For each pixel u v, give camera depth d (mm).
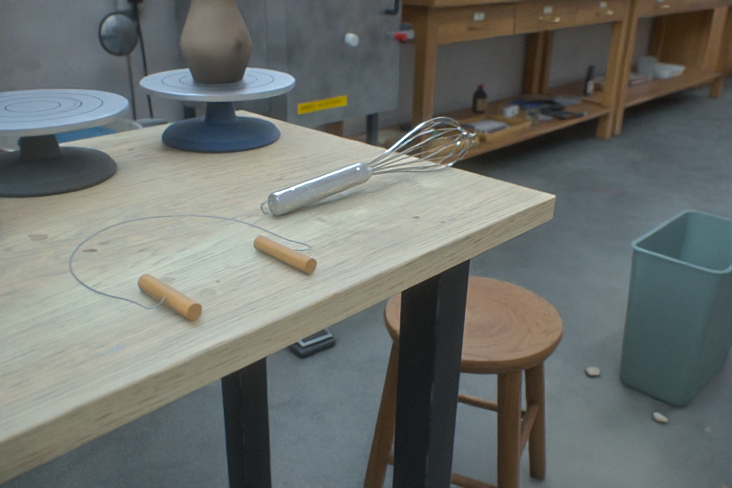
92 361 407
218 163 767
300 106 2055
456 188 704
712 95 4992
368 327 1943
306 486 1375
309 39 2006
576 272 2291
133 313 460
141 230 590
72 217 614
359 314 2010
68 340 428
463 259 600
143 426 1534
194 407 1599
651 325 1603
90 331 438
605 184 3134
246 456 1070
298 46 1985
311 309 479
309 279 511
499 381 1099
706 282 1481
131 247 557
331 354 1814
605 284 2214
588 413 1604
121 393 386
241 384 1017
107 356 413
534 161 3443
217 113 838
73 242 564
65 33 2165
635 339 1643
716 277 1468
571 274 2276
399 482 819
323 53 2060
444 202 665
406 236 588
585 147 3697
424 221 620
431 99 2654
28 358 409
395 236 587
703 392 1686
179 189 687
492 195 686
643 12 3738
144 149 813
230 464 1107
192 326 446
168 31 2411
